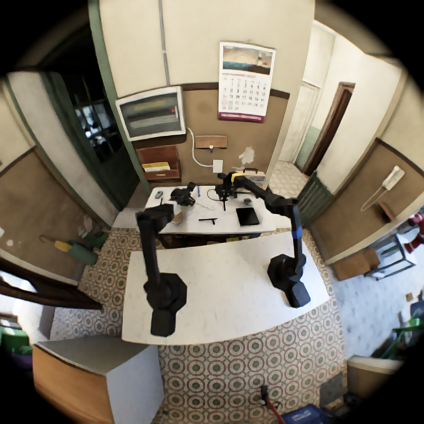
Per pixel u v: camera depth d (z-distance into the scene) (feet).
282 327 2.826
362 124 1.669
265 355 2.305
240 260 1.955
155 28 0.654
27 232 1.705
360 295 2.735
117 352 1.550
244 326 1.298
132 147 2.397
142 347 2.069
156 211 1.211
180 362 2.281
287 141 8.643
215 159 2.803
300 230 1.275
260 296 1.557
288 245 2.080
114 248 4.813
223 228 2.493
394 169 1.154
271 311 1.393
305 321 2.791
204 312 1.452
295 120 7.079
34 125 1.231
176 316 1.405
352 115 1.884
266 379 1.745
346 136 2.393
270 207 1.367
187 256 2.020
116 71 1.109
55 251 2.732
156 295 1.228
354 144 2.181
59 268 2.772
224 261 1.955
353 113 1.818
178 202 1.642
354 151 2.250
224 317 1.399
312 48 2.458
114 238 5.157
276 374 1.799
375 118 1.185
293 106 1.656
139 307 1.444
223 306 1.501
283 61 1.033
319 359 1.742
